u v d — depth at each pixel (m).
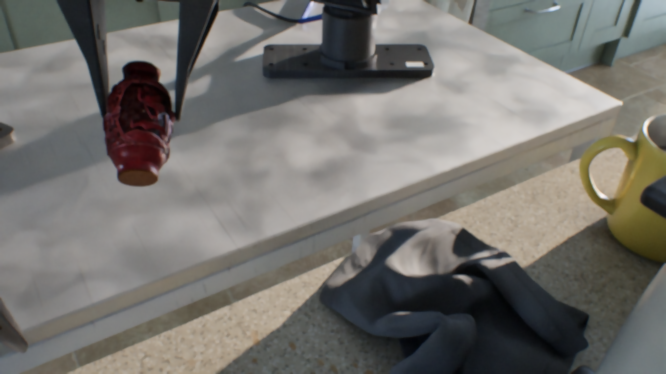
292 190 0.503
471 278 0.420
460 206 1.958
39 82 0.643
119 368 0.380
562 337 0.389
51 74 0.658
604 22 2.596
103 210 0.476
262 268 0.473
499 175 0.588
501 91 0.653
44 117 0.586
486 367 0.384
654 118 0.464
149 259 0.434
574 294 0.441
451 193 0.560
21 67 0.670
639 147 0.448
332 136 0.572
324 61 0.671
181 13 0.302
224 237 0.455
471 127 0.591
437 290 0.415
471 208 0.518
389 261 0.426
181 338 0.400
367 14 0.642
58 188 0.497
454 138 0.574
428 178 0.525
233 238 0.454
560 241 0.487
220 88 0.642
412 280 0.412
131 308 0.421
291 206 0.486
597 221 0.508
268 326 0.410
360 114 0.606
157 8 1.512
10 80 0.645
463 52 0.731
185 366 0.382
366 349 0.397
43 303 0.398
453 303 0.410
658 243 0.457
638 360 0.227
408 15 0.823
